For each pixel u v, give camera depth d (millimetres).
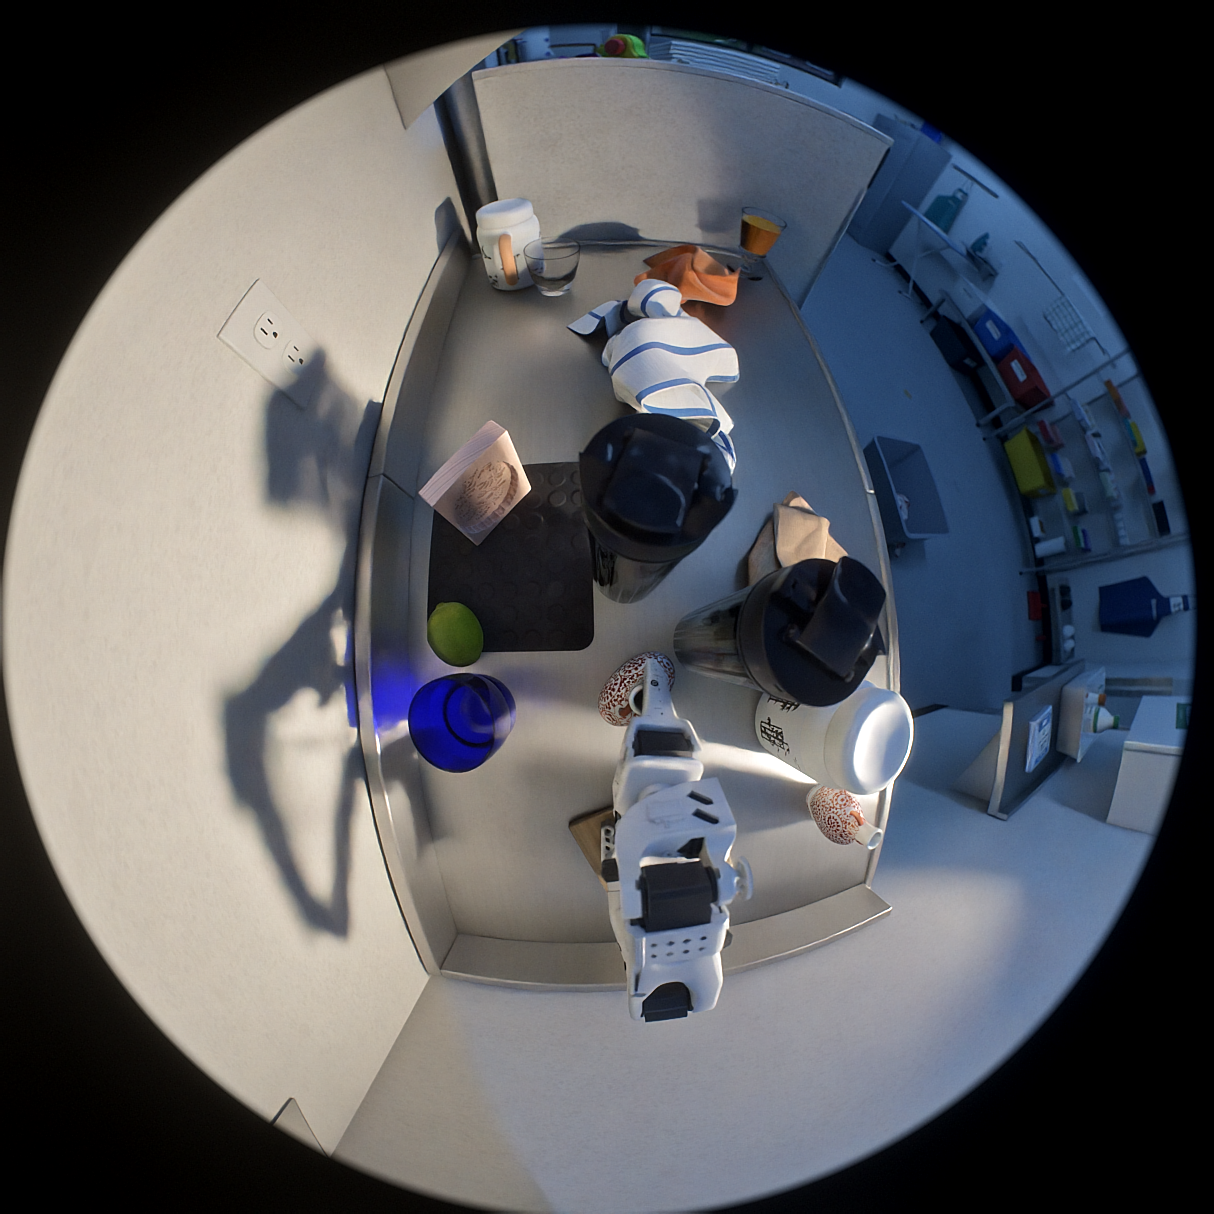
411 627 374
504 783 360
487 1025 204
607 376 398
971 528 1324
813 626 140
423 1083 101
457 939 326
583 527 379
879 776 204
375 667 299
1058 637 1100
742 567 378
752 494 385
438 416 395
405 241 244
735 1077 119
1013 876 179
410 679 369
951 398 1410
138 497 66
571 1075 144
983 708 1240
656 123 152
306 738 214
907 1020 97
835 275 1498
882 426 1365
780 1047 141
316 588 244
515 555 376
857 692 229
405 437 345
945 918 205
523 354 402
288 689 202
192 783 96
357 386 263
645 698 233
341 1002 125
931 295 1373
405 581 368
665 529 137
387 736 305
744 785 359
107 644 52
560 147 207
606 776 361
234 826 118
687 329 317
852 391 1381
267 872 131
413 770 345
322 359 194
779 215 311
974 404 1418
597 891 349
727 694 367
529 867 352
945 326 1252
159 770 74
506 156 212
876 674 367
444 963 275
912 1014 100
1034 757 316
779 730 298
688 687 368
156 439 68
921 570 1302
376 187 134
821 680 148
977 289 772
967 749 674
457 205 330
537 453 389
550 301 413
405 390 326
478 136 183
